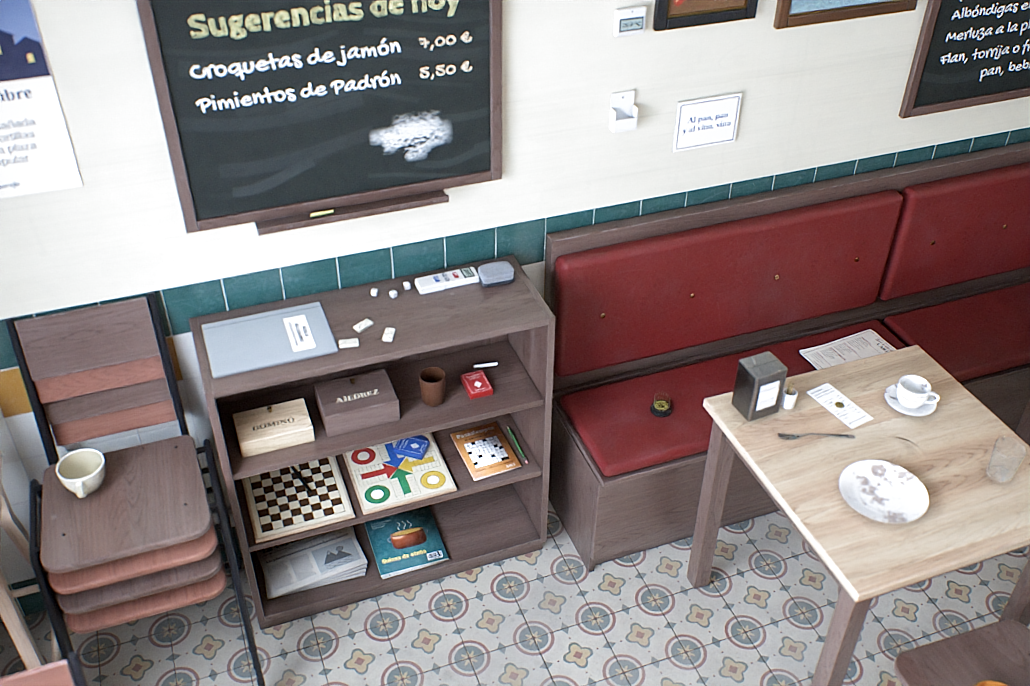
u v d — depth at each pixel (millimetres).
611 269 2953
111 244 2471
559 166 2809
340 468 3032
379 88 2464
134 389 2673
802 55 2886
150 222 2474
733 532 3357
